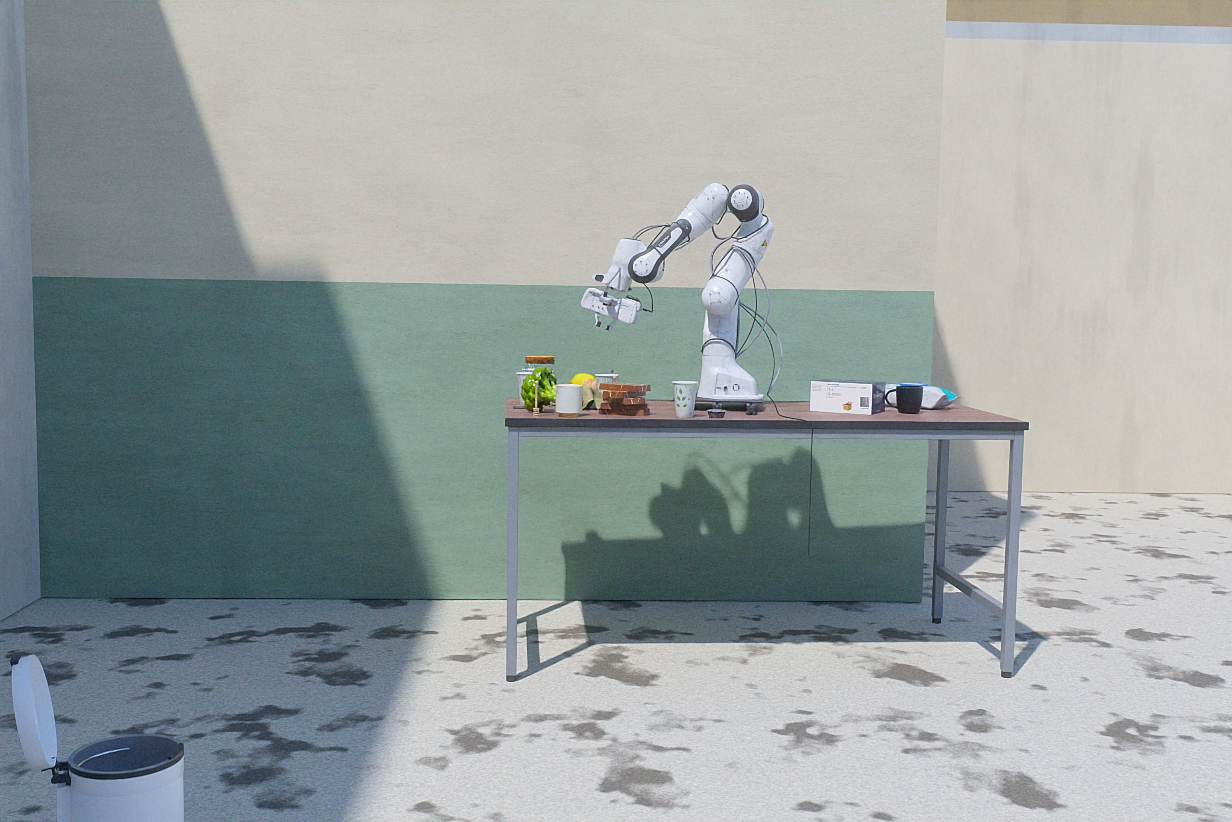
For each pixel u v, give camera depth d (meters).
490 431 4.773
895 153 4.738
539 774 3.099
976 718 3.567
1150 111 7.575
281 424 4.738
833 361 4.803
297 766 3.128
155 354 4.694
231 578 4.785
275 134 4.636
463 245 4.703
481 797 2.953
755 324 4.777
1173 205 7.635
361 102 4.638
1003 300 7.647
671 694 3.733
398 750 3.246
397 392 4.744
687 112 4.691
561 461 4.795
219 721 3.444
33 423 4.675
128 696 3.643
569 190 4.700
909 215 4.762
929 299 4.795
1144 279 7.670
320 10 4.602
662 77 4.675
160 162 4.629
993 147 7.557
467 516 4.800
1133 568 5.605
